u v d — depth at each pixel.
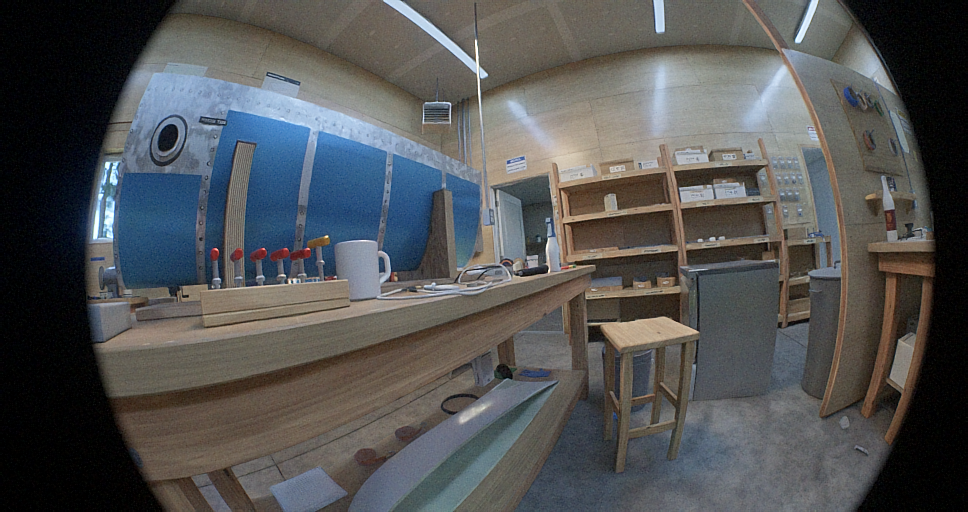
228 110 0.231
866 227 0.347
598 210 2.980
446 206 0.793
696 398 1.170
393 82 3.005
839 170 0.428
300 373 0.191
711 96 2.196
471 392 1.355
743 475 0.495
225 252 0.249
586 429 1.188
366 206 0.593
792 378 0.892
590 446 1.035
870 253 0.335
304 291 0.245
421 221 0.779
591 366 2.061
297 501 0.371
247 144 0.270
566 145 3.114
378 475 0.516
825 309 0.641
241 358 0.122
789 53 0.438
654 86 2.531
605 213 2.515
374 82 2.727
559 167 3.171
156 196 0.124
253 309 0.183
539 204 6.612
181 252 0.201
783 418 0.647
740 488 0.443
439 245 0.799
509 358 1.748
